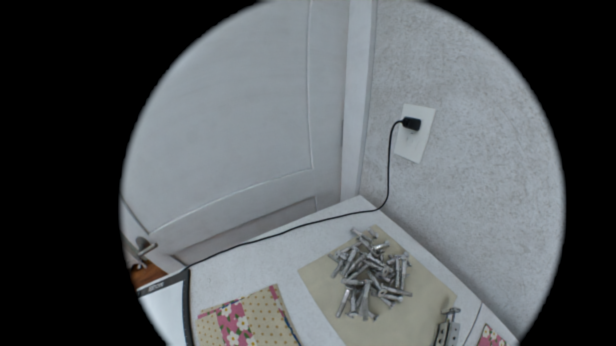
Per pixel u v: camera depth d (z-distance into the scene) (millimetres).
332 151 408
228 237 354
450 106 134
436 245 256
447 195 204
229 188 284
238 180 290
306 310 149
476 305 128
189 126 139
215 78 117
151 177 111
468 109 113
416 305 152
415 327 126
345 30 159
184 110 111
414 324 130
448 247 229
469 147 140
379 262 189
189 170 186
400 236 259
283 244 232
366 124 298
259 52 132
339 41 181
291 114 275
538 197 60
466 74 84
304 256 217
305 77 227
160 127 85
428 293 164
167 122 94
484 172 132
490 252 146
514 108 53
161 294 77
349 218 295
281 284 174
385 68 181
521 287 81
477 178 145
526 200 80
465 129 133
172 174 156
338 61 223
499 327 77
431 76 128
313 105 281
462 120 130
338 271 180
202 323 88
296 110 275
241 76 150
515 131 68
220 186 263
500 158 103
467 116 120
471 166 148
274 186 361
